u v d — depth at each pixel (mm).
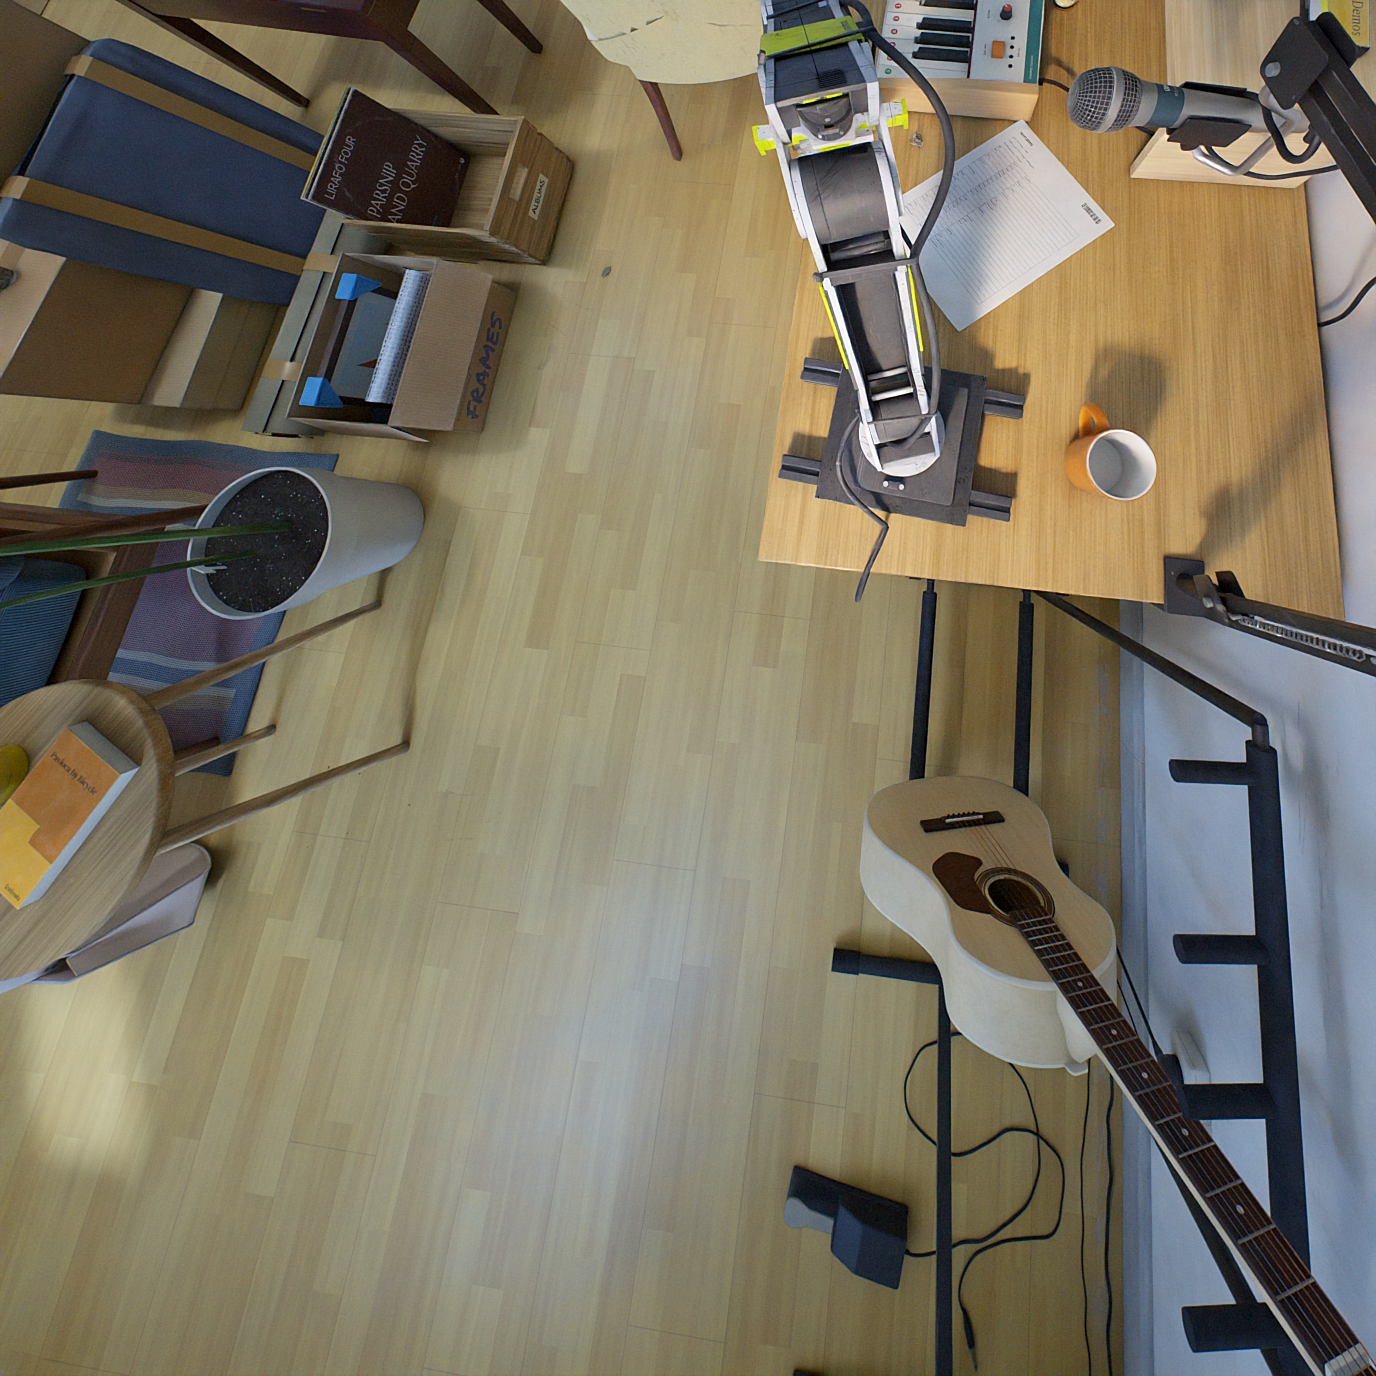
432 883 1227
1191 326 728
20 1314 1075
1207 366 715
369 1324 1056
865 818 1011
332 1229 1091
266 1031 1172
